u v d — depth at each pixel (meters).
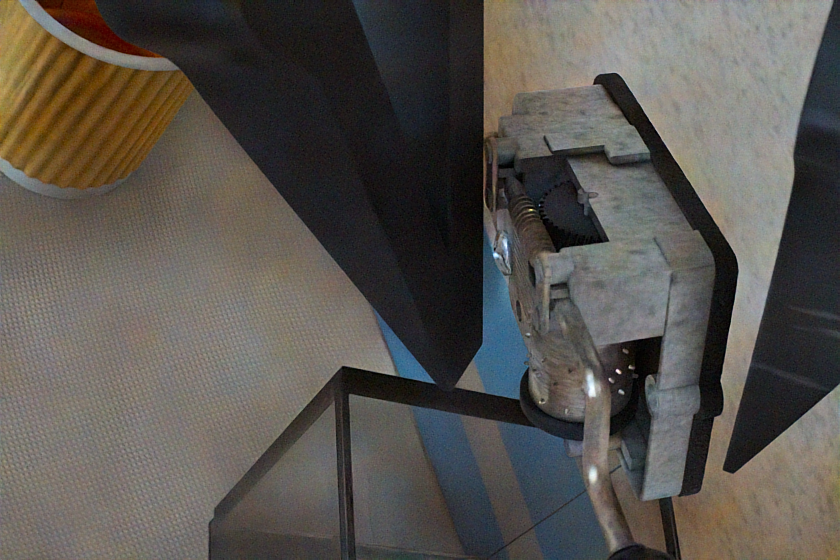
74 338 0.301
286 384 0.324
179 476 0.296
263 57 0.124
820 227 0.113
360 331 0.345
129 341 0.308
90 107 0.284
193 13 0.119
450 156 0.157
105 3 0.123
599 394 0.129
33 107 0.286
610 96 0.169
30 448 0.281
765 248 0.400
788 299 0.123
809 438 0.388
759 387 0.137
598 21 0.461
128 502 0.286
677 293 0.140
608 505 0.131
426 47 0.154
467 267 0.167
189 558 0.286
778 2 0.389
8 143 0.301
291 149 0.141
